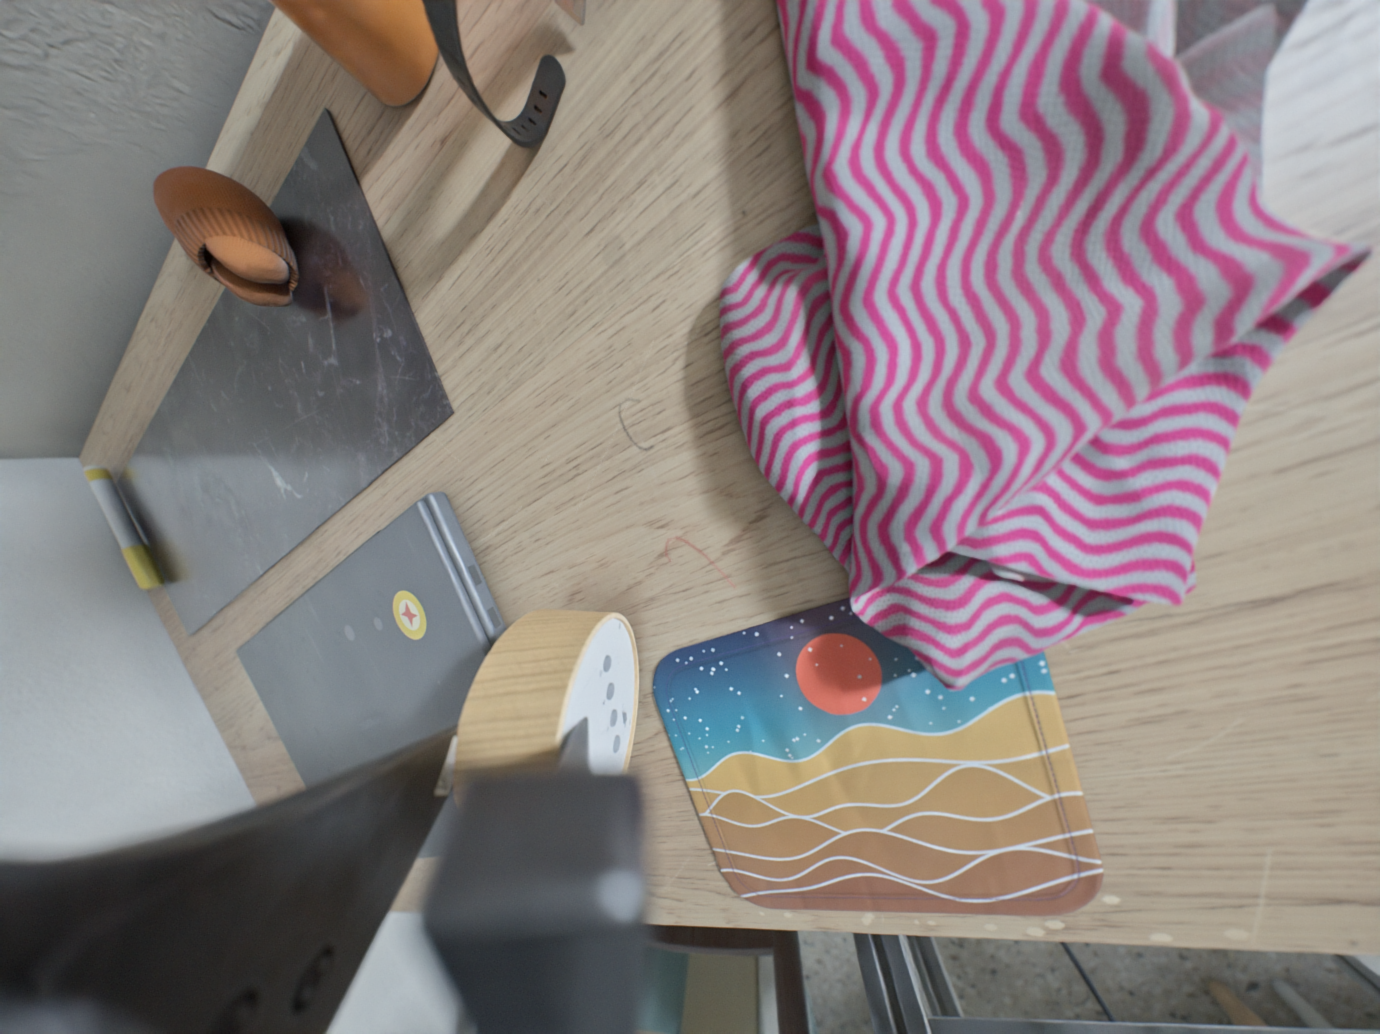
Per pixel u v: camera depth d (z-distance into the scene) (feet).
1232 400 0.320
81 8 0.544
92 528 1.255
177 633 1.249
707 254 0.461
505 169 0.525
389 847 0.279
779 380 0.413
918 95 0.319
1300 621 0.356
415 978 1.668
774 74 0.402
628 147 0.466
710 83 0.423
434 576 0.639
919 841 0.525
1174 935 0.447
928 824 0.515
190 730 1.310
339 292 0.669
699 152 0.441
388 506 0.759
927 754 0.495
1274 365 0.328
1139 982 2.676
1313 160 0.298
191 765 1.288
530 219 0.528
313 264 0.676
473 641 0.641
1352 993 2.282
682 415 0.515
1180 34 0.290
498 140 0.520
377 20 0.454
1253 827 0.400
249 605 1.042
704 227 0.456
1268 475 0.343
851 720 0.521
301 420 0.781
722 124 0.427
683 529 0.550
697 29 0.416
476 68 0.509
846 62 0.332
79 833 1.070
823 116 0.348
